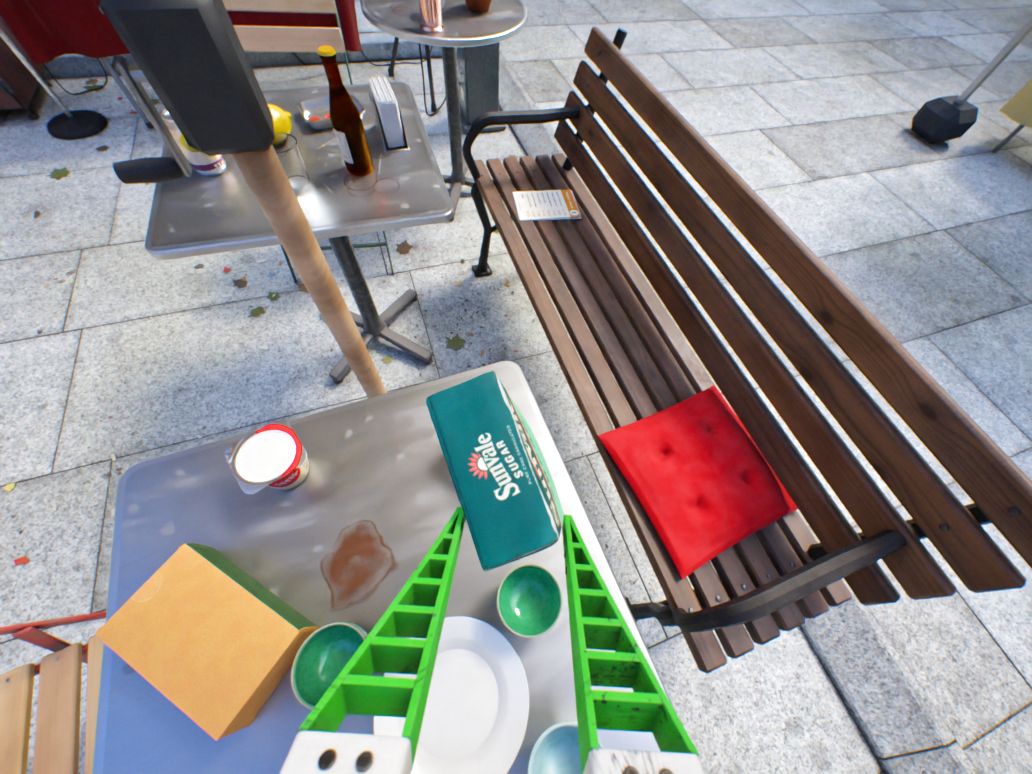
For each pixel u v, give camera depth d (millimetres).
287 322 1573
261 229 799
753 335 883
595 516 1299
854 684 1094
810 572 644
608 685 142
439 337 1599
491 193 1362
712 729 1049
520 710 442
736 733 1050
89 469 1238
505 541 181
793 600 623
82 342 1453
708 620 635
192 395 1388
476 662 472
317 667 444
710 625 635
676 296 1058
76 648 671
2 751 602
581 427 1454
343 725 438
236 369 1452
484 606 506
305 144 950
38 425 1292
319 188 876
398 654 136
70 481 1216
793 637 1173
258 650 415
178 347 1477
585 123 1303
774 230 815
